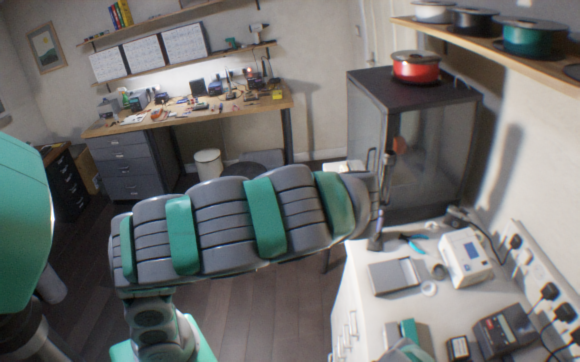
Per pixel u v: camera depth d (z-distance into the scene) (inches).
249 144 101.23
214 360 21.19
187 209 11.08
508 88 12.49
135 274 12.27
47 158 100.80
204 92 93.46
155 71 94.62
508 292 8.92
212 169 94.73
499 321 7.47
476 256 14.08
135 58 95.01
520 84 10.38
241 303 56.29
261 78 81.20
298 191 9.93
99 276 79.10
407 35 37.11
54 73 119.29
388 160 22.36
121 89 106.53
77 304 70.97
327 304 46.36
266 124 95.14
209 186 10.95
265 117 94.14
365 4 53.15
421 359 2.97
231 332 50.55
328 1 68.50
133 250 12.90
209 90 89.80
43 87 125.27
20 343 7.28
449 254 17.50
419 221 25.29
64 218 110.47
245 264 9.15
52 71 119.19
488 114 16.97
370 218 10.82
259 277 60.82
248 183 10.59
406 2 34.05
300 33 76.76
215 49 90.15
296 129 91.39
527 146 9.94
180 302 62.56
